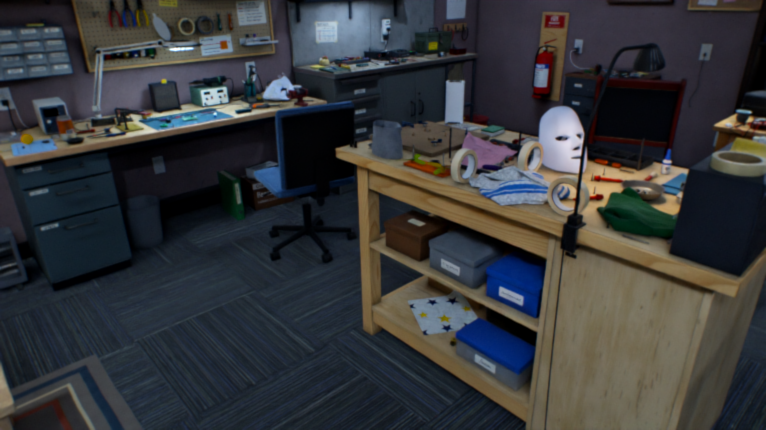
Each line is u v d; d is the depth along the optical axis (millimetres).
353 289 2677
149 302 2591
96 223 2697
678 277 1170
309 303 2563
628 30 4119
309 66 3895
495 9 4959
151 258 3018
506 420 1855
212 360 2178
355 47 4219
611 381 1445
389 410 1907
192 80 3409
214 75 3499
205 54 3393
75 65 2937
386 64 3874
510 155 1881
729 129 2716
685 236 1156
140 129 2776
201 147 3584
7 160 2331
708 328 1247
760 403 1914
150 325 2413
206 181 3682
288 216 3548
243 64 3617
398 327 2156
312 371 2107
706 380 1446
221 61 3504
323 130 2636
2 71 2600
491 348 1822
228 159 3748
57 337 2338
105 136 2645
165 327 2397
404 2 4433
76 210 2614
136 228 3058
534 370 1644
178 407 1935
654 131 3035
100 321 2447
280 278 2789
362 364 2142
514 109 5117
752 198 1038
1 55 2695
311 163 2682
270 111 3167
